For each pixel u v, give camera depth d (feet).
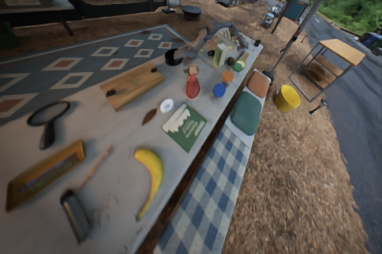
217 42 3.753
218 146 2.254
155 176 1.198
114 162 1.233
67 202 0.963
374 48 22.714
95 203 1.024
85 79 3.473
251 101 3.244
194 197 1.688
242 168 2.101
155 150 1.399
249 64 3.393
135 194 1.120
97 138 1.331
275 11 12.485
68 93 3.087
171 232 1.424
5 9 3.240
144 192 1.145
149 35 5.969
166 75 2.257
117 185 1.129
